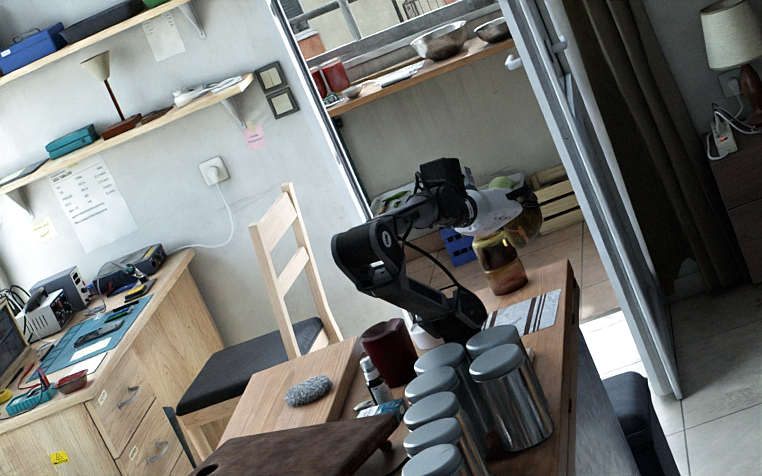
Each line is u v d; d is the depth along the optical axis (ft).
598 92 16.640
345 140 22.452
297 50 16.744
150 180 17.082
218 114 16.817
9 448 13.915
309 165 17.059
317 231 17.347
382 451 9.284
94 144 16.425
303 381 10.346
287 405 10.272
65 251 17.373
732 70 16.709
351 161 22.410
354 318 17.744
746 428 14.217
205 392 15.900
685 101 16.859
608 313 18.124
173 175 17.067
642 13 16.137
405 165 22.611
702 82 16.782
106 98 16.715
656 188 17.221
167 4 15.699
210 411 15.901
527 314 10.121
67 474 14.022
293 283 17.573
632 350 16.853
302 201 17.213
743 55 15.969
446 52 20.999
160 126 16.852
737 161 15.810
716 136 16.161
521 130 22.444
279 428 9.934
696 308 17.267
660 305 17.089
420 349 10.667
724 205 17.115
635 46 16.094
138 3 16.046
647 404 11.958
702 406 14.969
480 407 8.581
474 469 7.645
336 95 21.195
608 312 18.153
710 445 14.175
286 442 9.351
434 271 22.161
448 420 7.666
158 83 16.668
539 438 8.254
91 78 16.625
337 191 17.177
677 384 15.205
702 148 16.869
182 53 16.549
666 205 17.299
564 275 10.561
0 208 17.161
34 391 13.955
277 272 17.520
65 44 16.195
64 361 14.858
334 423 9.347
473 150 22.545
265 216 15.517
